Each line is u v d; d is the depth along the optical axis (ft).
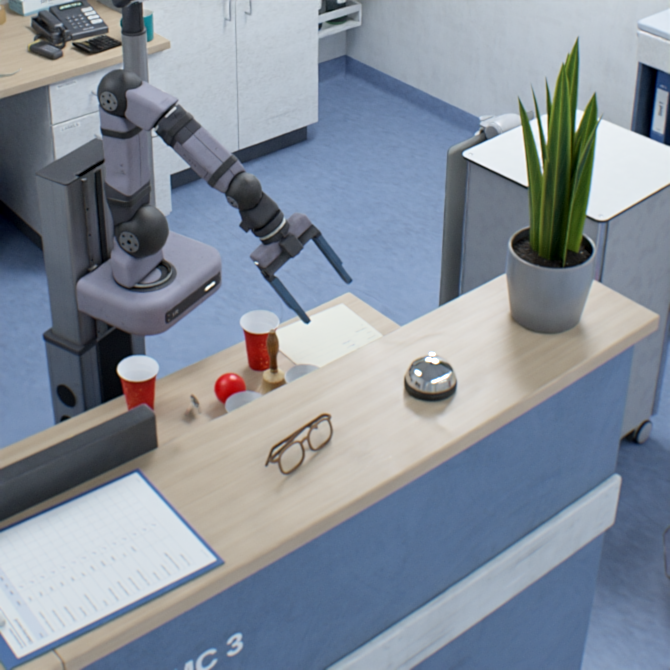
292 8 15.788
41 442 7.650
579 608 7.719
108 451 5.740
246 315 8.343
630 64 14.441
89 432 5.727
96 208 8.368
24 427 11.455
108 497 5.591
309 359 8.439
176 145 7.712
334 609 5.950
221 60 15.313
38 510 5.525
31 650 4.753
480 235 10.477
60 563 5.202
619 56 14.547
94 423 7.827
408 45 17.577
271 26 15.658
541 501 6.911
